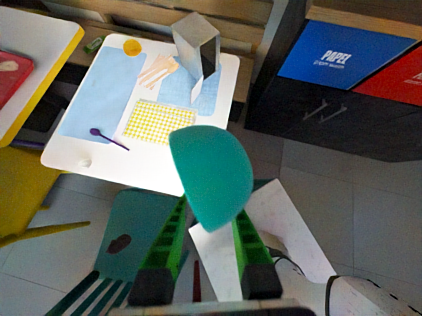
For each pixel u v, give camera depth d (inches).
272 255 13.65
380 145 36.95
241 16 28.87
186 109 19.54
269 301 2.87
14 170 29.14
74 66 39.23
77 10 39.94
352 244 41.31
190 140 2.59
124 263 25.17
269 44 35.90
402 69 17.98
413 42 15.12
